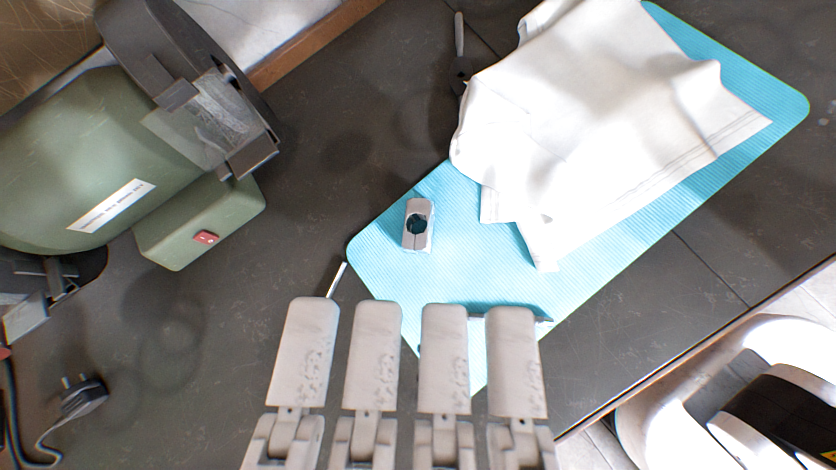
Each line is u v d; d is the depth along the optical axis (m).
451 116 0.403
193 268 0.427
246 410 0.369
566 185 0.350
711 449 0.654
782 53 0.343
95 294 0.449
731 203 0.320
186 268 0.429
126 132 0.274
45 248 0.306
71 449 0.401
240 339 0.390
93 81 0.270
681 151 0.331
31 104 0.354
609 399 0.302
